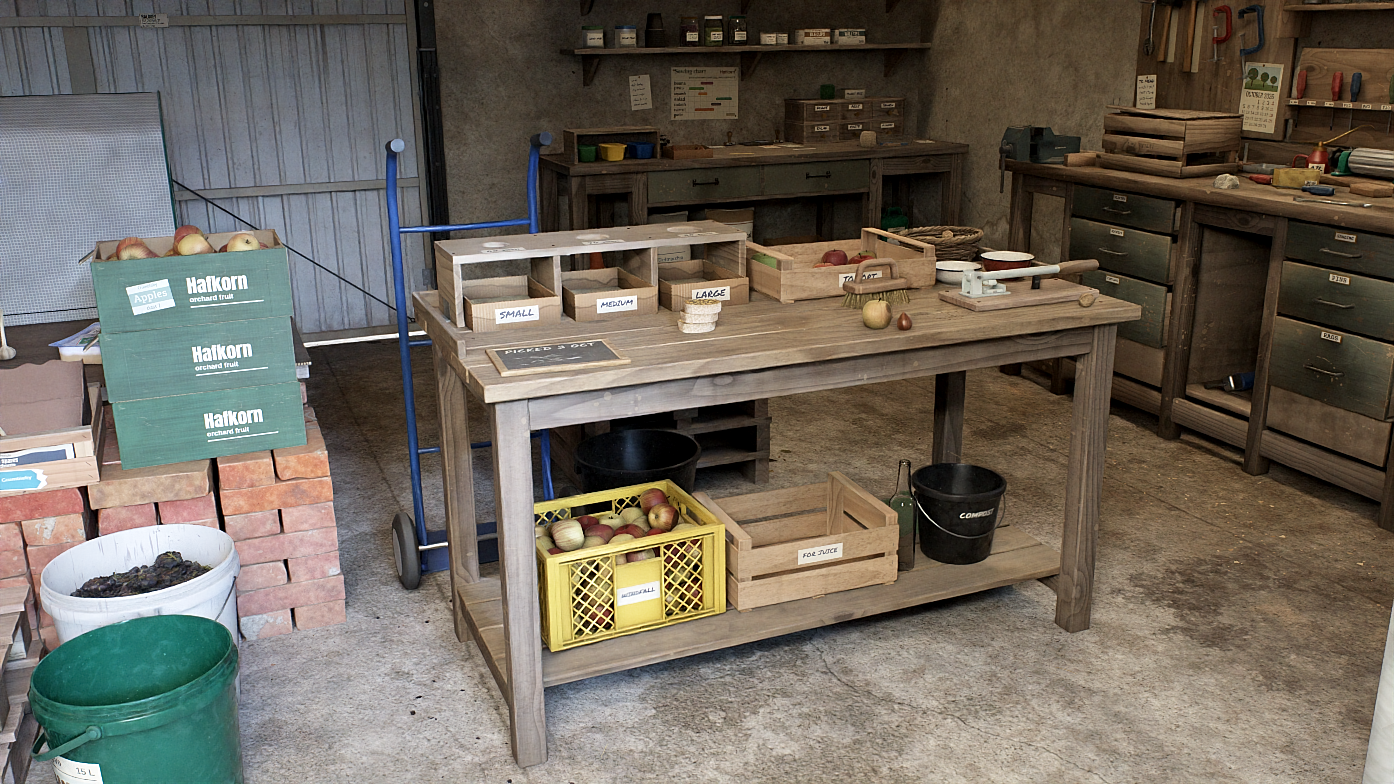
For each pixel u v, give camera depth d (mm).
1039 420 4385
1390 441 3607
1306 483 3761
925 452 4071
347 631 2897
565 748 2421
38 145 3440
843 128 6053
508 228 5740
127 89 5018
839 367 2408
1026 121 5620
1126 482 3786
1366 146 3990
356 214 5506
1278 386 3670
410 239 5623
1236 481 3784
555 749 2418
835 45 5892
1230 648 2778
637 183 5343
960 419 3245
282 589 2859
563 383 2132
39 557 2623
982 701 2572
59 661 2170
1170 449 4073
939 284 2848
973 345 2524
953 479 3003
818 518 3014
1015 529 3073
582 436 3646
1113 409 4500
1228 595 3034
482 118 5555
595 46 5477
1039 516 3532
